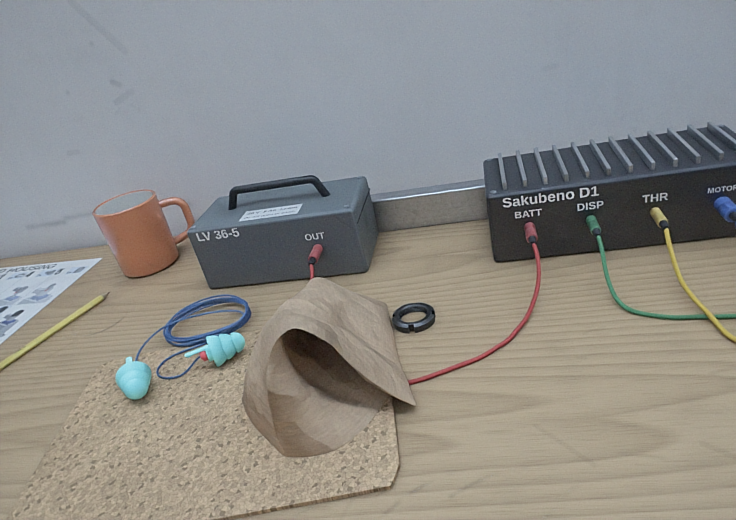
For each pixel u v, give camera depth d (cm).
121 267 75.6
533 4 65.7
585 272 55.6
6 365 62.2
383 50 70.3
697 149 56.3
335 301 49.4
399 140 75.8
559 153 62.8
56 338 65.7
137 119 79.1
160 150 81.0
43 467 46.2
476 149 75.1
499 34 67.7
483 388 44.5
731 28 64.3
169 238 76.6
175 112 77.9
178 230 87.4
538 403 42.0
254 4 69.6
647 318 47.8
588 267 56.3
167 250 76.1
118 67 75.8
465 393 44.4
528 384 43.9
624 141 62.0
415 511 36.1
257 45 72.0
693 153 53.8
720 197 53.6
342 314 48.6
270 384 39.3
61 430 49.9
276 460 41.7
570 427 39.4
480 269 60.1
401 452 40.5
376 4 67.8
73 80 77.5
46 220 89.7
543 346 47.4
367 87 72.9
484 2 66.2
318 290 49.6
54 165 84.5
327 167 79.1
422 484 37.8
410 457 40.0
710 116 69.3
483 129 73.6
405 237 70.3
